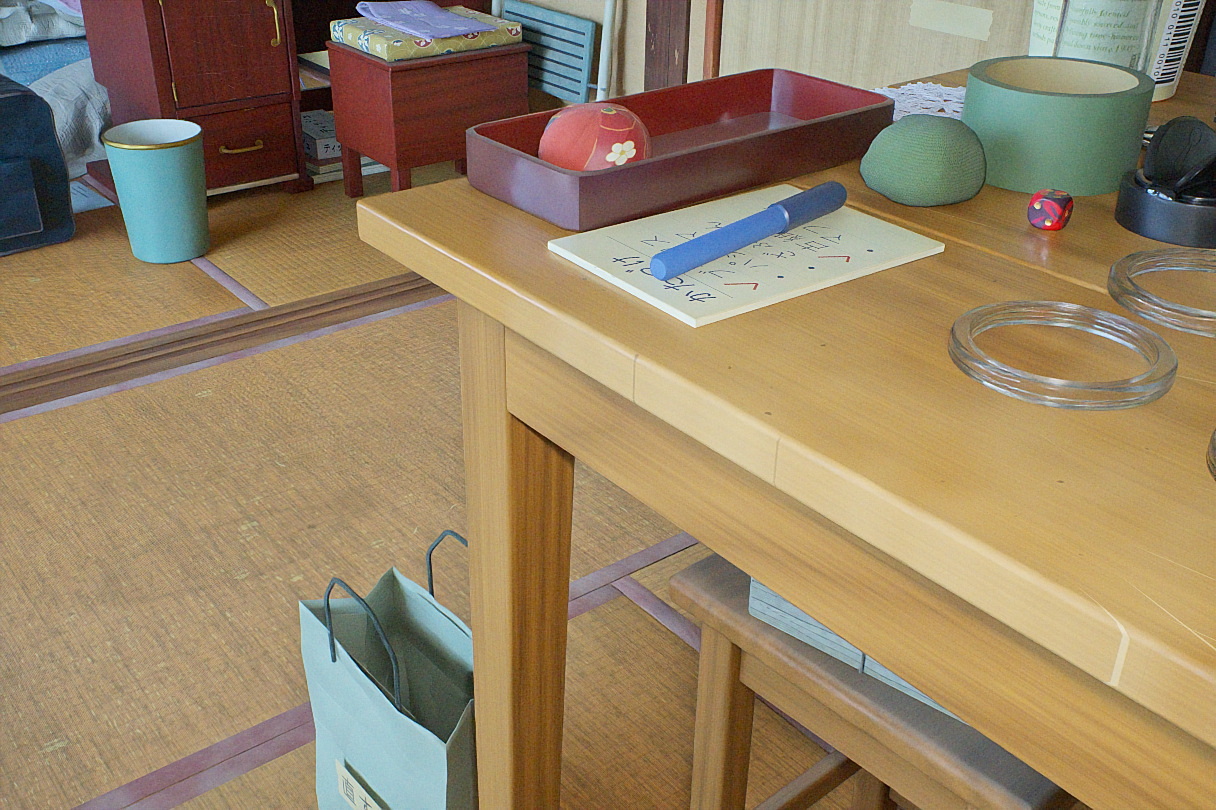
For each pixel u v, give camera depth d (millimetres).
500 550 685
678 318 501
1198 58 1701
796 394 445
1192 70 1704
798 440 417
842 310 511
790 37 2223
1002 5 1875
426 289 2313
